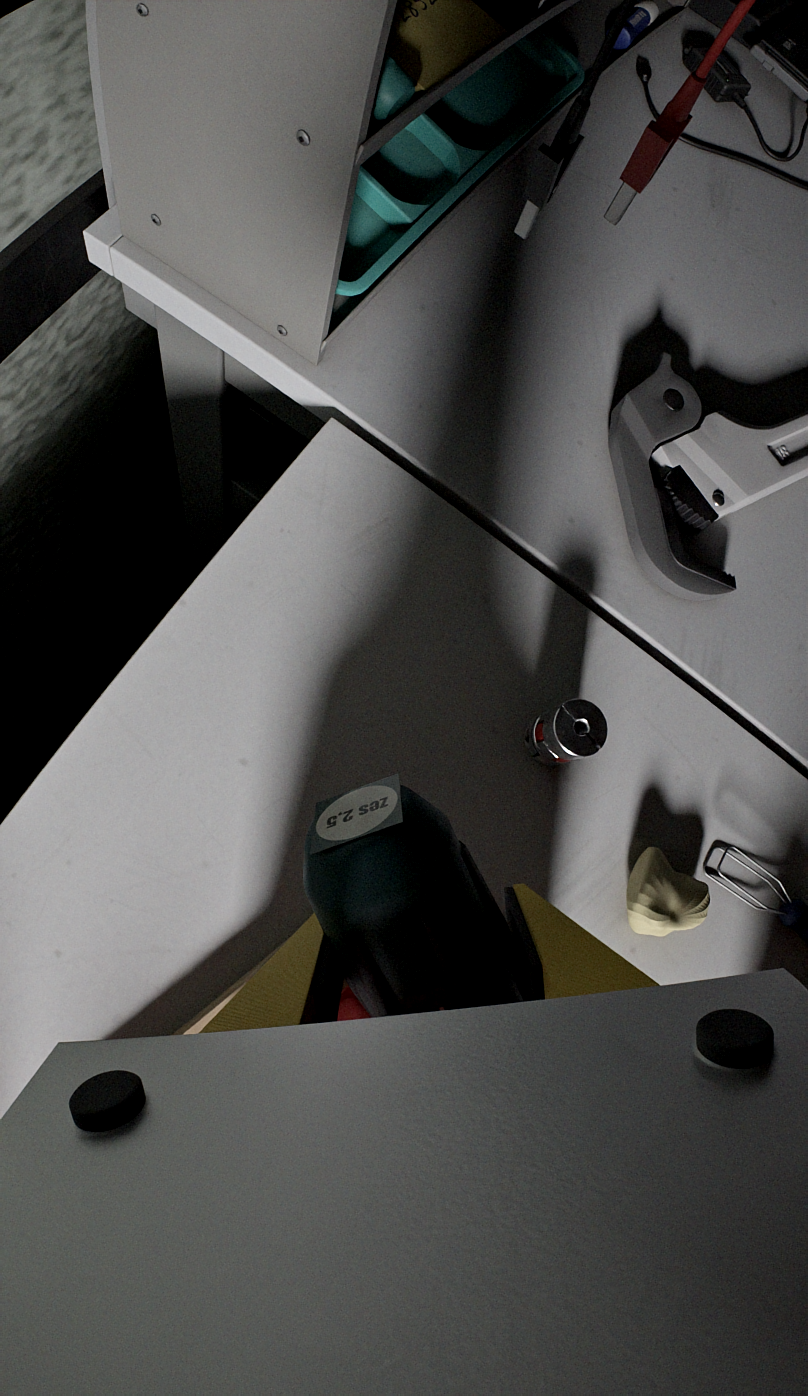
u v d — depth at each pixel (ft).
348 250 1.287
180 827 1.127
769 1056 0.173
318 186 0.939
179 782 1.137
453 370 1.374
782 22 1.808
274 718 1.188
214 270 1.216
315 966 0.387
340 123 0.831
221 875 1.130
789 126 1.790
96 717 1.123
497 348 1.406
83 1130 0.174
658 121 0.693
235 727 1.171
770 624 1.455
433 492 1.322
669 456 1.392
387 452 1.348
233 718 1.173
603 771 1.313
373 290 1.282
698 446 1.403
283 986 0.366
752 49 1.706
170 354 1.544
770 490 1.442
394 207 1.279
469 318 1.403
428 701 1.256
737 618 1.437
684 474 1.394
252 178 0.985
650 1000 0.207
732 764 1.380
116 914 1.085
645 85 1.650
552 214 1.503
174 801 1.131
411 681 1.254
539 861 1.257
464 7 0.936
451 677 1.273
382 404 1.326
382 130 0.866
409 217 1.287
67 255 1.483
